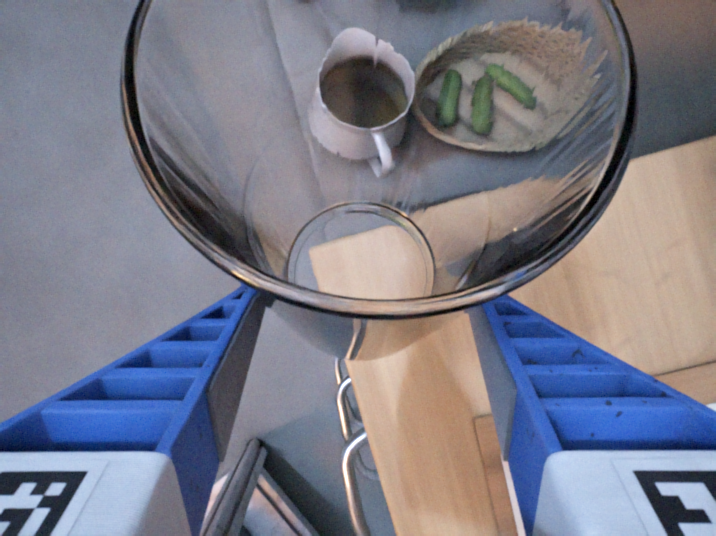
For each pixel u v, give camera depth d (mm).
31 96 1145
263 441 1164
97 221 1150
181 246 1159
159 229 1157
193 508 99
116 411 100
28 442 100
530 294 334
